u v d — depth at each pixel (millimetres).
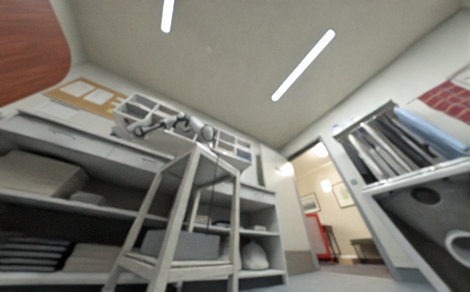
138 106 1451
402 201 684
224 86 2192
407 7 1308
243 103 2440
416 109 1361
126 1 1375
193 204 967
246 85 2165
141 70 1991
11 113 883
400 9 1326
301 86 2126
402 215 707
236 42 1690
